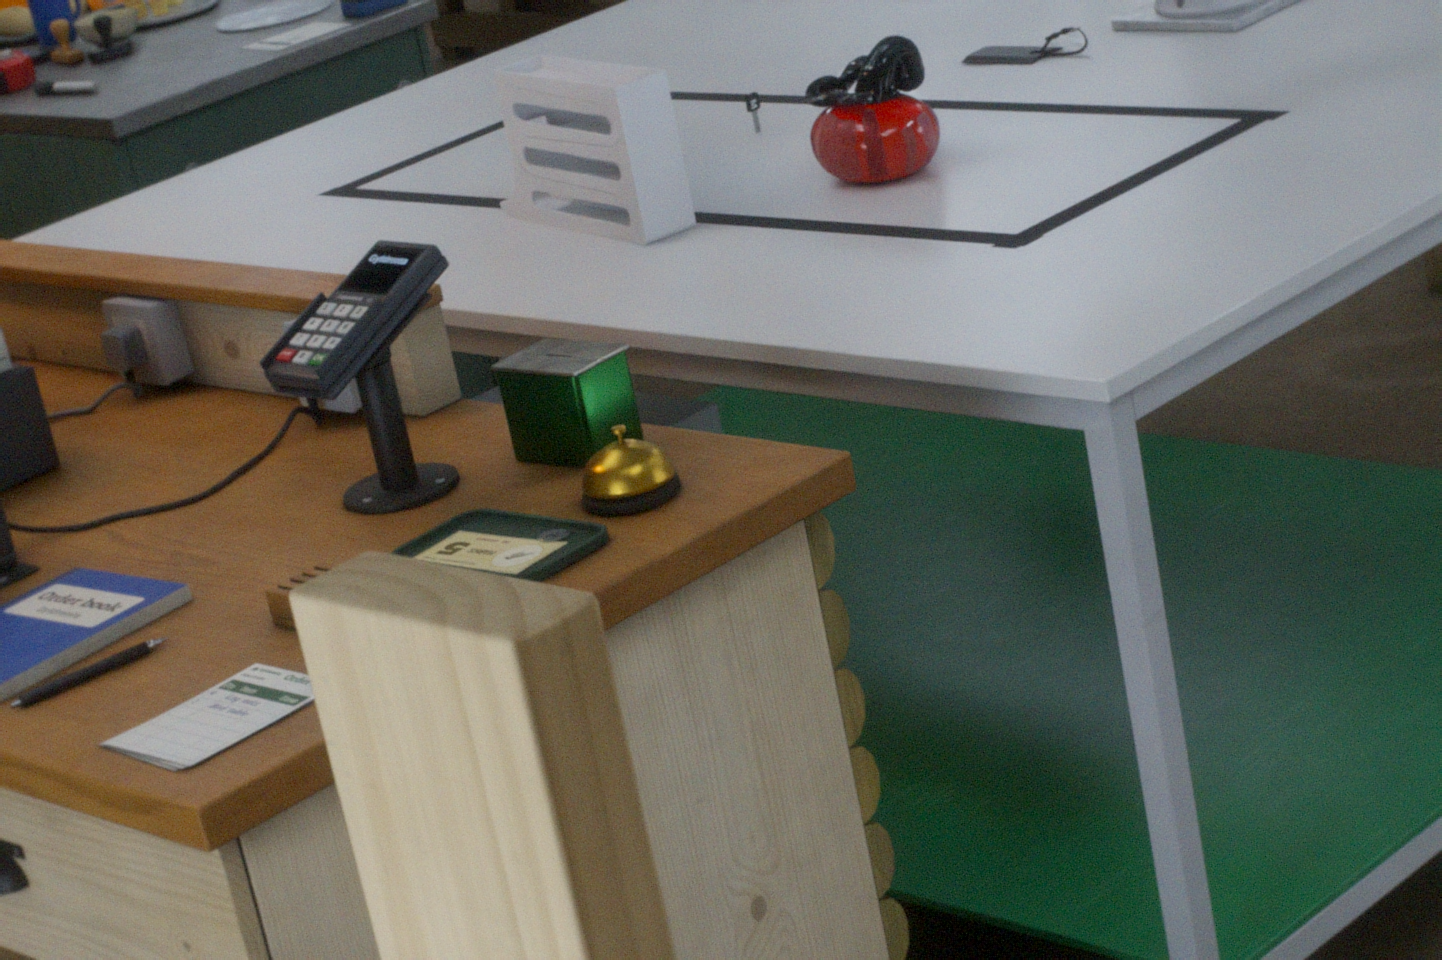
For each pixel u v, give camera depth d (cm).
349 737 60.0
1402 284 581.4
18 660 261.5
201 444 311.6
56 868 253.1
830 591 277.5
